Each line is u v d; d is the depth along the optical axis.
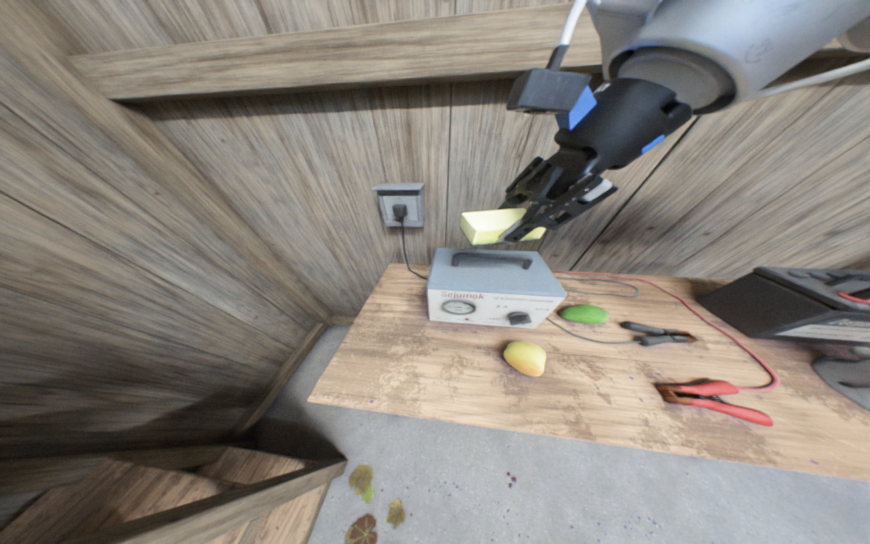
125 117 0.408
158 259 0.516
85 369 0.424
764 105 0.317
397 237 0.639
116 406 0.469
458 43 0.278
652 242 0.543
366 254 0.724
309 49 0.300
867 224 0.441
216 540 0.319
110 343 0.453
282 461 0.611
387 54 0.295
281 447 0.737
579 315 0.411
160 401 0.542
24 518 0.343
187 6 0.305
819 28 0.091
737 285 0.413
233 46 0.307
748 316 0.394
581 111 0.144
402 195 0.459
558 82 0.127
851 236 0.467
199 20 0.316
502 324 0.410
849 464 0.240
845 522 0.566
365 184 0.506
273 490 0.385
